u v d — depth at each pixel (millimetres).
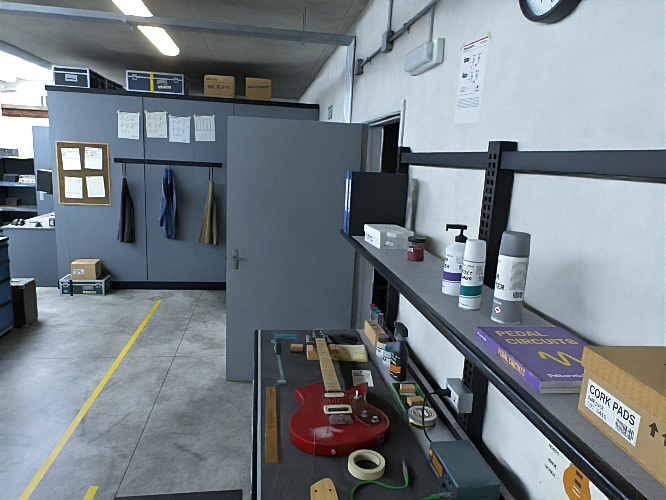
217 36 4560
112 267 5912
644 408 563
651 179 891
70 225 5735
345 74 3874
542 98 1242
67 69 5502
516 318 1057
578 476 1065
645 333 898
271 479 1294
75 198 5672
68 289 5584
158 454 2784
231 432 3041
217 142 5813
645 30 912
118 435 2947
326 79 5383
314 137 3375
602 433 637
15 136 8652
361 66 3415
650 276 889
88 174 5641
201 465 2707
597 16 1044
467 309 1144
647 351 669
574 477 1078
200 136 5767
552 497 1156
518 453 1321
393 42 2664
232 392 3550
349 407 1597
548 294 1199
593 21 1056
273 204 3453
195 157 5807
